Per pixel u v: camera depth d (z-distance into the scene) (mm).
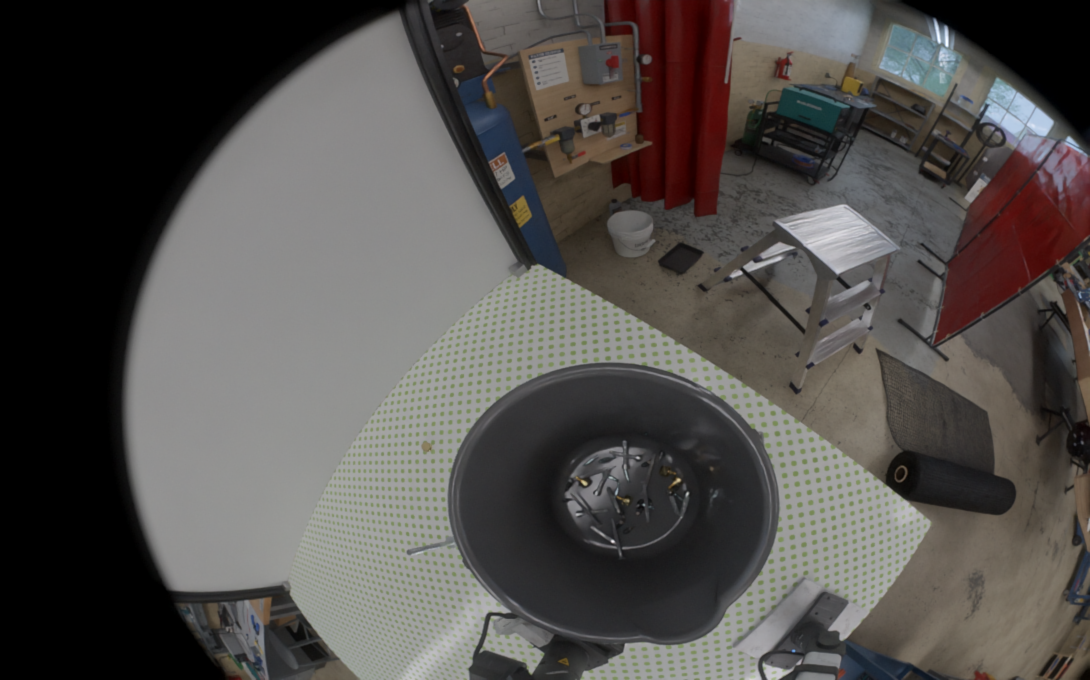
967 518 1271
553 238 1163
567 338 619
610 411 444
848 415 1466
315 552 470
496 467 370
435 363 610
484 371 602
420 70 115
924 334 1611
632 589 372
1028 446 1372
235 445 239
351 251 310
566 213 1629
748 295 1660
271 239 163
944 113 1401
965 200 2342
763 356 1555
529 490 451
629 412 446
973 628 1000
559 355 609
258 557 308
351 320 397
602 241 1786
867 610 454
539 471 474
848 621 442
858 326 1367
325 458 494
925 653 1005
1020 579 1054
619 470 543
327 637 382
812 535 509
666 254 1700
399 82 115
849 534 506
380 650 402
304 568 449
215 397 174
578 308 639
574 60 508
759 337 1586
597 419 467
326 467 507
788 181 2036
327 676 791
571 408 409
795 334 1592
